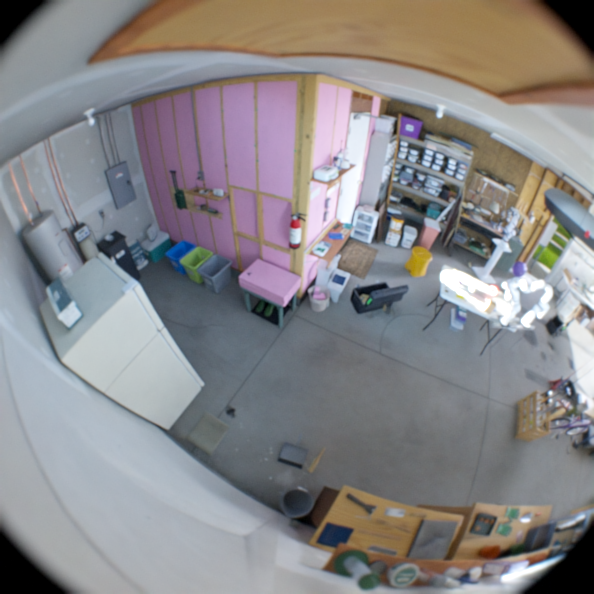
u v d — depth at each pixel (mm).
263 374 2477
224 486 1329
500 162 3065
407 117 3505
